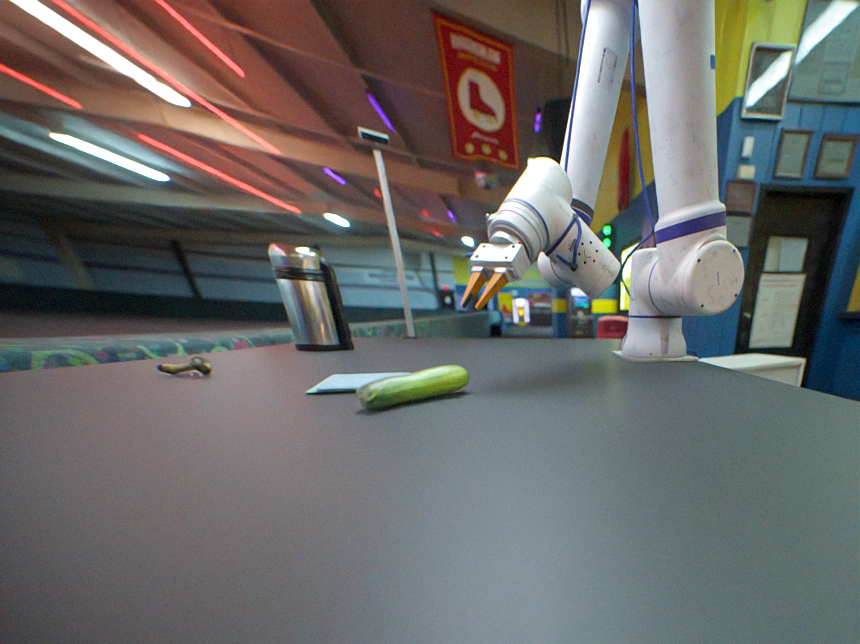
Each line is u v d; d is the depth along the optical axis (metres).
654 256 0.949
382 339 1.563
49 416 0.445
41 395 0.530
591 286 0.768
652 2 0.674
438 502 0.261
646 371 0.847
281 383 0.647
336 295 1.095
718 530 0.231
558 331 6.420
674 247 0.806
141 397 0.533
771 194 3.298
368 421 0.444
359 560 0.202
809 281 3.689
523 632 0.157
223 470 0.312
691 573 0.193
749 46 2.881
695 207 0.769
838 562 0.206
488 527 0.231
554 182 0.685
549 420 0.458
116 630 0.167
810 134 3.160
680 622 0.163
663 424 0.447
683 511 0.252
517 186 0.668
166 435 0.391
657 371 0.849
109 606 0.180
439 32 4.074
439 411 0.492
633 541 0.219
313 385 0.637
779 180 3.236
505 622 0.162
